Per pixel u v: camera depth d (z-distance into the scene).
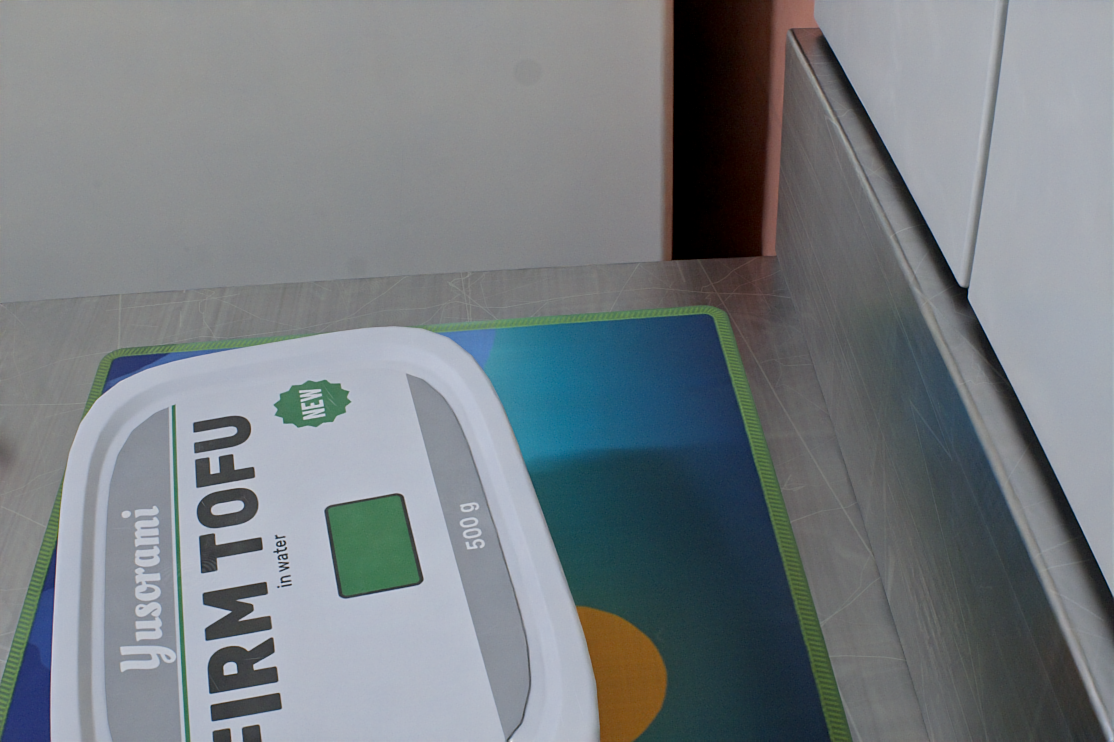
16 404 0.385
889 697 0.285
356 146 0.483
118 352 0.399
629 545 0.324
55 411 0.381
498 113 0.477
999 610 0.226
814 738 0.274
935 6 0.266
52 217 0.494
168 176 0.486
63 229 0.497
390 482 0.253
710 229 0.706
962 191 0.259
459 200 0.498
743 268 0.427
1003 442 0.232
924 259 0.281
